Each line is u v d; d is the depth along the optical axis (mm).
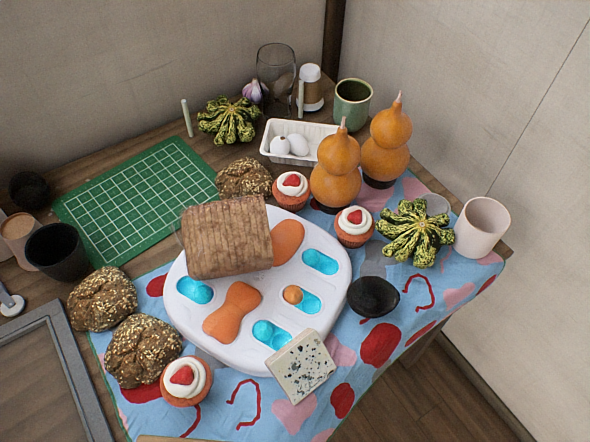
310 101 1025
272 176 952
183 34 919
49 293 796
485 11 774
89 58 848
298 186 853
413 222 803
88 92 895
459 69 879
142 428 672
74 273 782
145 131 1040
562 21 672
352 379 742
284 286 771
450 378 1379
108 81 902
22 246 770
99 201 908
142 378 699
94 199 911
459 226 808
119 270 798
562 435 1117
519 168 862
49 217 889
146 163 966
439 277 818
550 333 991
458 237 819
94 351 737
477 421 1310
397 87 1061
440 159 1045
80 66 849
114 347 704
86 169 960
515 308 1054
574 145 744
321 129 983
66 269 757
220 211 682
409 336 793
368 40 1075
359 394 773
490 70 819
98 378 714
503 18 751
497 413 1322
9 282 808
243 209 682
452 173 1031
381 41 1037
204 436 667
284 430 670
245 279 779
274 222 847
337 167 779
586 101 695
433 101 980
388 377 1379
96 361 729
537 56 730
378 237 866
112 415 683
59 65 826
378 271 824
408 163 886
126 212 893
